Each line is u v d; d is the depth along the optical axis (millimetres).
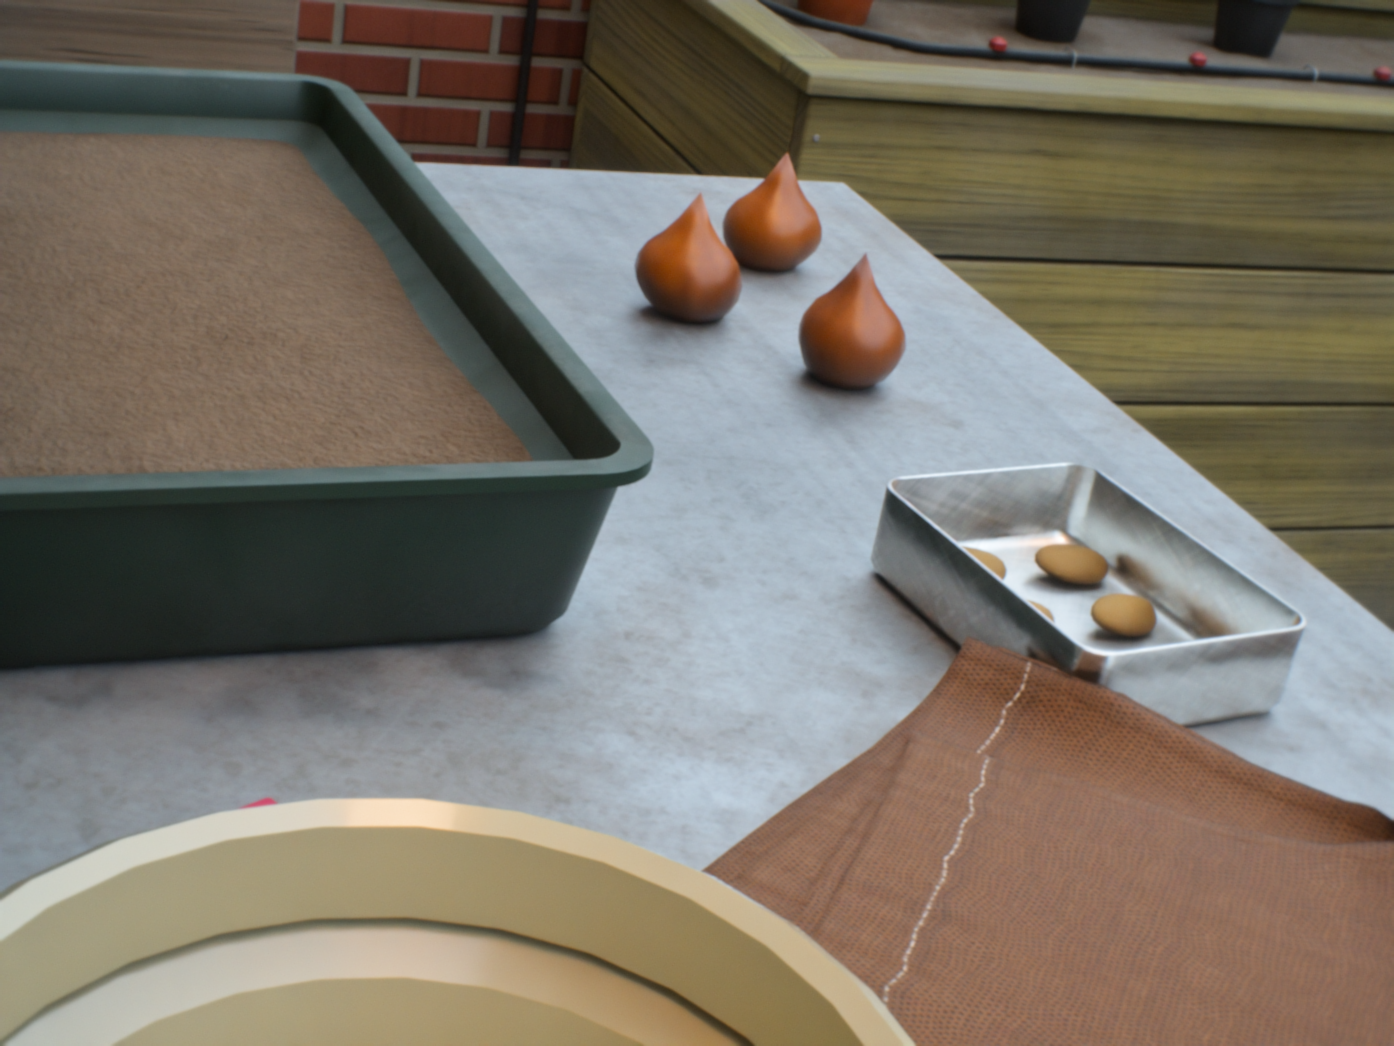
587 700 490
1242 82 2497
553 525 490
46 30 774
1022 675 499
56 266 597
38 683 461
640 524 581
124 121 726
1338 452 2368
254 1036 256
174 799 429
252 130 743
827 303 693
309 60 2495
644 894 254
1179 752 484
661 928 255
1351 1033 403
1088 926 423
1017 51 2397
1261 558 625
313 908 259
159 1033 247
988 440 678
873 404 692
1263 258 2199
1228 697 521
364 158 700
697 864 436
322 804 255
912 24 2508
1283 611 534
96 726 449
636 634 523
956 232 2058
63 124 717
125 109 728
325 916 260
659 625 529
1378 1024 406
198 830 247
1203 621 561
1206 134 2100
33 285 583
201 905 250
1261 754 516
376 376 560
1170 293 2181
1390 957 426
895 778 464
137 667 474
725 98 2134
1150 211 2122
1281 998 410
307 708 469
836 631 541
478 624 501
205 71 740
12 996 231
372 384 554
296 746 454
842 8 2420
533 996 260
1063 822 457
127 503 437
